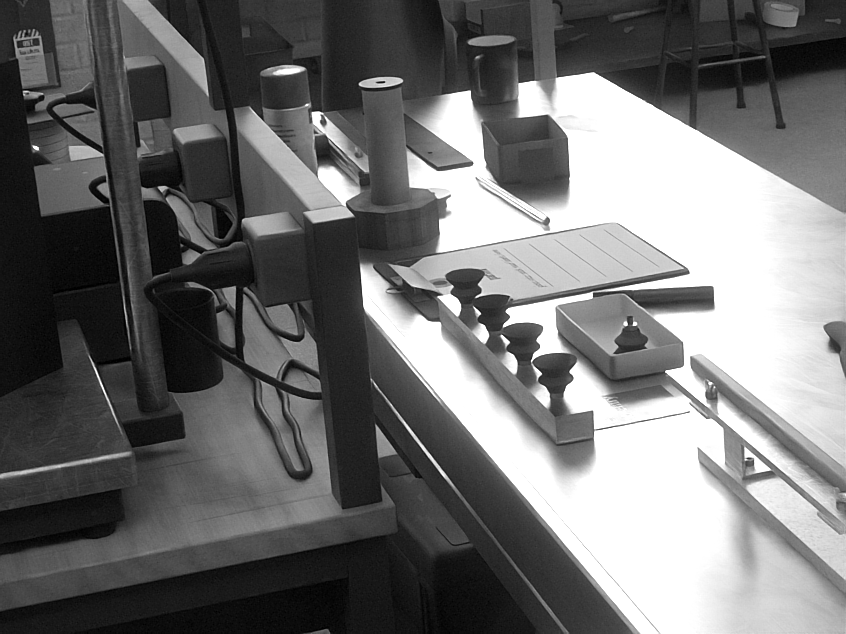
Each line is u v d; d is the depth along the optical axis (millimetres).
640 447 2049
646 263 2557
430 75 3628
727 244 2611
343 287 1900
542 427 2105
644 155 3018
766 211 2725
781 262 2531
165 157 2301
